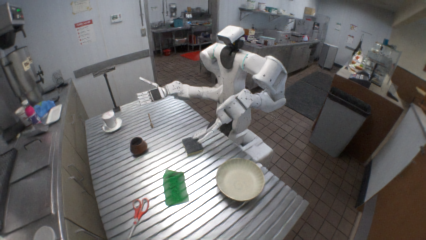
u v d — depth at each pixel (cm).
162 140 90.4
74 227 42.8
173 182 67.2
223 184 66.8
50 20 105.0
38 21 96.2
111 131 92.9
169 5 464.7
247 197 60.5
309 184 140.5
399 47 279.5
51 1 95.4
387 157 101.7
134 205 57.8
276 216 54.7
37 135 69.7
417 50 227.2
